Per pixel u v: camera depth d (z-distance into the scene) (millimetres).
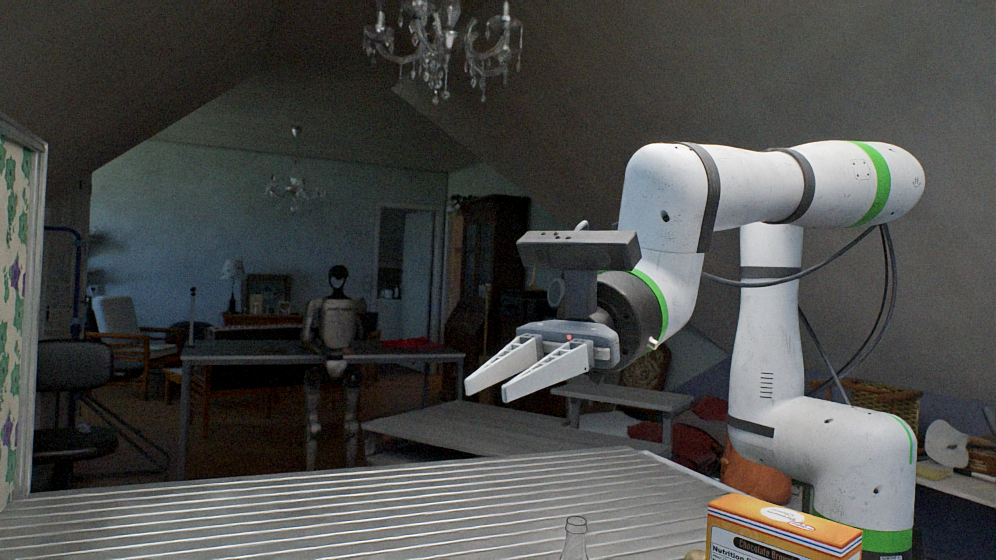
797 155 819
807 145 866
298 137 6332
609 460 1544
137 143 3407
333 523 1086
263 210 7249
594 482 1373
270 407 5454
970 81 1651
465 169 7654
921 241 2130
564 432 2358
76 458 2847
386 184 7857
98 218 6555
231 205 7103
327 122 5597
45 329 3269
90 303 6437
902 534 914
